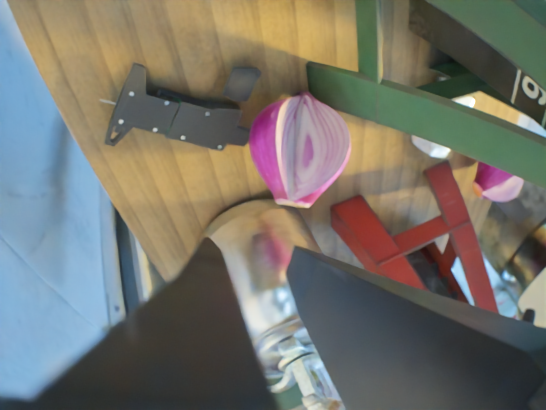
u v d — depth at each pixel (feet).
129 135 0.840
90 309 1.609
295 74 0.884
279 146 0.799
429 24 0.622
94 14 0.612
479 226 1.864
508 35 0.384
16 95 1.429
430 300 0.241
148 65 0.738
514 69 0.471
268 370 0.984
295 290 0.359
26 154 1.427
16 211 1.215
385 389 0.245
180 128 0.822
